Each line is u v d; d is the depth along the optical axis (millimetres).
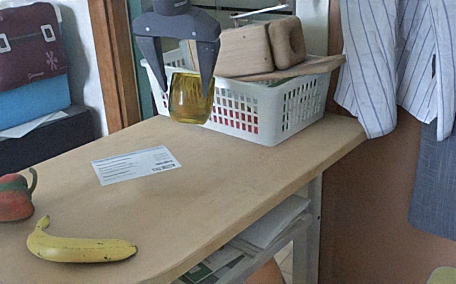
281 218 889
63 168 921
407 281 1228
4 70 1336
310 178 883
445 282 979
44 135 1491
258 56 1004
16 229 741
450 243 1123
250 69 1026
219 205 778
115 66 1509
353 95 1044
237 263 817
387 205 1181
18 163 1448
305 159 912
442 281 982
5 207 713
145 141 1019
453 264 1138
